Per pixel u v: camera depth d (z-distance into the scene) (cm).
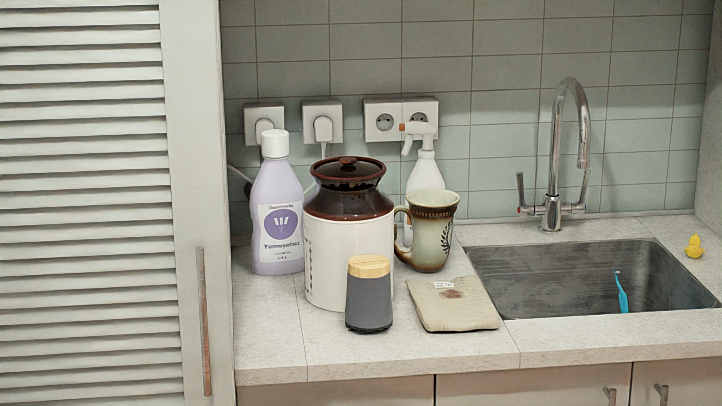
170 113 157.1
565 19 233.1
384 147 237.6
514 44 233.5
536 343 190.7
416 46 231.1
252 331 195.5
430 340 191.9
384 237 201.0
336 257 199.2
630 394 196.6
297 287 213.3
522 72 235.8
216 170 160.7
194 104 157.1
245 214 238.7
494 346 189.7
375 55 230.7
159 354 170.0
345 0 226.1
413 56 231.7
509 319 201.0
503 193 244.4
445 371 187.2
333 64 230.2
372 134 231.7
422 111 231.3
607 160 244.8
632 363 194.8
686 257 226.9
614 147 244.0
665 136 244.6
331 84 231.6
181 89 156.2
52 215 160.6
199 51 154.7
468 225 244.7
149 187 161.5
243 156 234.4
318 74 230.5
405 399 191.0
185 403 172.6
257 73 228.9
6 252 161.5
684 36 237.5
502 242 235.0
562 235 238.8
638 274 238.9
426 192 221.1
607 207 248.6
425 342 191.2
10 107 155.0
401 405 191.3
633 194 248.3
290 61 228.9
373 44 229.8
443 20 230.0
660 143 245.0
